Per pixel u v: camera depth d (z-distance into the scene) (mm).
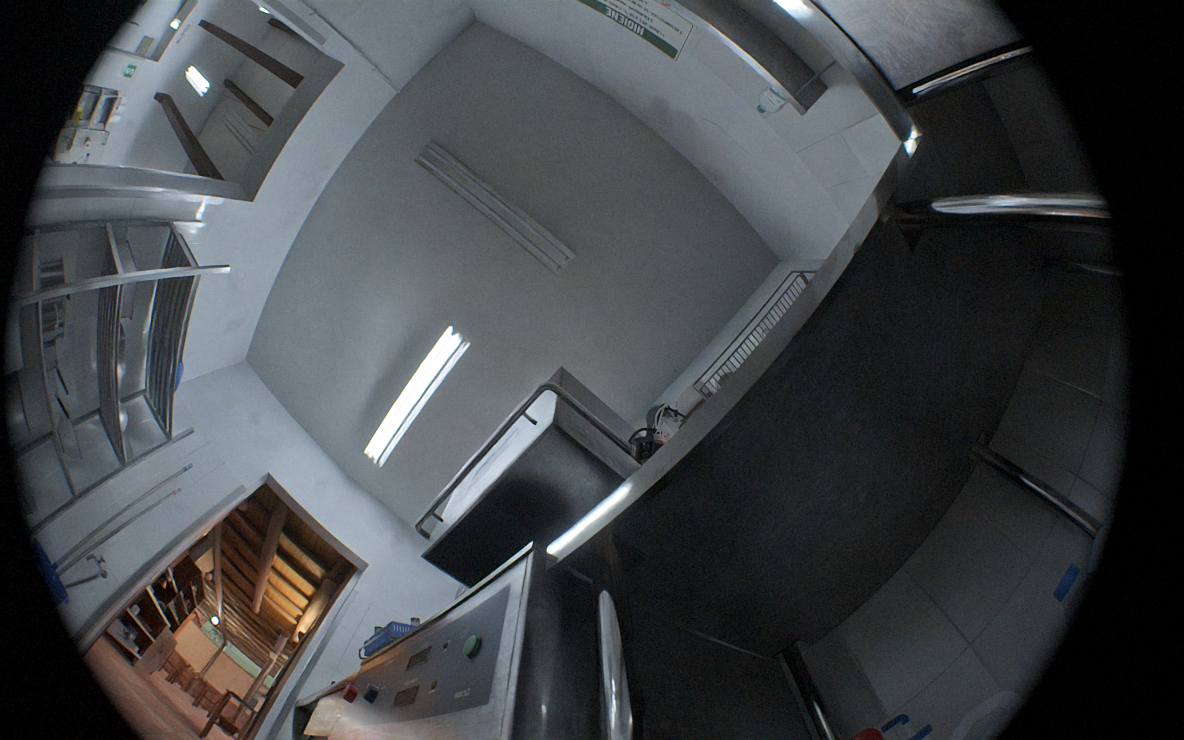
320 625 1374
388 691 320
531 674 217
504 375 2203
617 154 1849
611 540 364
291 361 2205
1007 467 247
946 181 238
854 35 170
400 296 2083
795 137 970
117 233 475
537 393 903
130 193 450
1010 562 168
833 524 371
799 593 408
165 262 855
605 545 366
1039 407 227
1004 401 322
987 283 269
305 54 2215
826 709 283
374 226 1964
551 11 1144
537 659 236
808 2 172
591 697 224
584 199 1928
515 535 1339
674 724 230
